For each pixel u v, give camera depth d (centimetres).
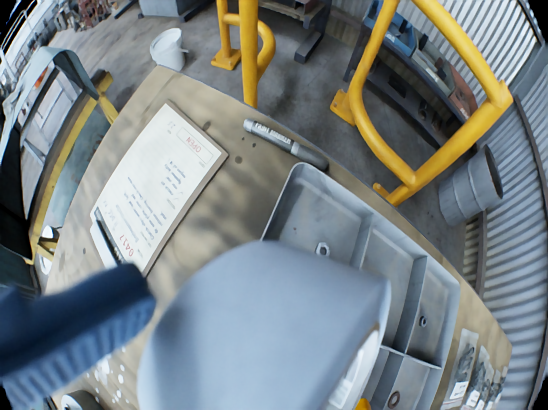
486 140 106.3
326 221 25.1
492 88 25.1
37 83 150.3
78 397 11.3
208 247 23.5
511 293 45.2
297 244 24.0
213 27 163.7
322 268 5.3
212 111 28.9
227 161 26.7
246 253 6.2
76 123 49.8
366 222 23.4
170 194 24.4
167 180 24.9
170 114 27.9
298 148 26.3
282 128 28.8
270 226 23.8
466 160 143.2
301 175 25.4
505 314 45.4
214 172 25.8
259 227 24.6
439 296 23.1
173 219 23.6
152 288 21.4
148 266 21.7
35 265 79.5
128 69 144.7
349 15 140.5
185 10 166.3
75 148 85.3
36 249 36.8
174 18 168.9
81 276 20.0
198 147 26.5
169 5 152.1
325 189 24.9
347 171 27.8
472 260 103.7
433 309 22.5
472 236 112.2
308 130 132.1
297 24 172.8
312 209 25.4
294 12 118.5
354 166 127.6
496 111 27.8
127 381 17.1
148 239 22.6
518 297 36.1
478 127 38.7
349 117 135.2
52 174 42.9
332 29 166.1
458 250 117.8
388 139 138.1
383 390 17.6
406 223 26.4
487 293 72.6
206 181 25.3
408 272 23.9
